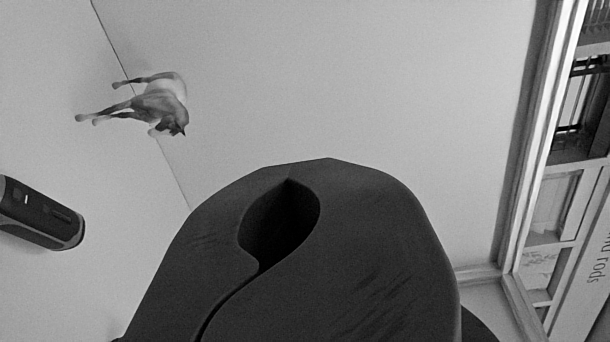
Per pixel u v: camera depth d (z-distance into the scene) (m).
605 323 2.270
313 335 0.078
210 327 0.084
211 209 0.128
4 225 0.444
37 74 0.572
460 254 1.232
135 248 0.765
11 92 0.520
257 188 0.140
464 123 0.938
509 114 0.929
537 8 0.782
